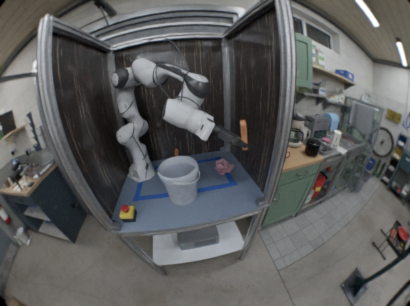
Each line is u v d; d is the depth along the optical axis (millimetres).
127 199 714
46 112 230
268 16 355
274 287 752
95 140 566
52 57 205
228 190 765
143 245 1231
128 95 649
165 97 909
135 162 828
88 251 997
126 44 643
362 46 952
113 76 507
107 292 644
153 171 927
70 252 884
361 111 1155
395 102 901
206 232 1030
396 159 1062
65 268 663
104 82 651
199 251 1007
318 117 1248
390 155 1241
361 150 1255
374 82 1337
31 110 713
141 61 500
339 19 711
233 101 932
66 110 345
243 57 655
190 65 843
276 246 1140
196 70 868
